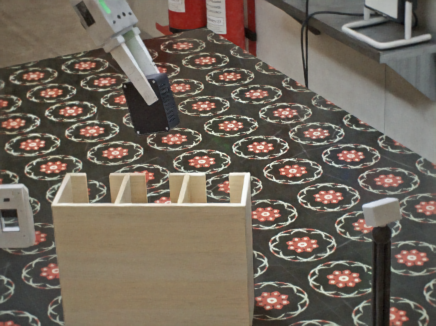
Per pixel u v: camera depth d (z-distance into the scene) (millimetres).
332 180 2487
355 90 3733
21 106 2956
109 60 3244
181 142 2705
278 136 2713
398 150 2612
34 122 2855
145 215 1864
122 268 1909
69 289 1934
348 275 2124
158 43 3359
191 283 1909
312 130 2736
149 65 1890
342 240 2244
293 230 2290
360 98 3714
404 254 2185
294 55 4080
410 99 3441
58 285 2136
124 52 1850
